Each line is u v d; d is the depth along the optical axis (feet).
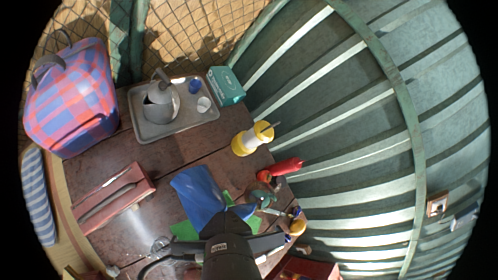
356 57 1.170
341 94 1.507
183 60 1.656
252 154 2.002
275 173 1.843
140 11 0.562
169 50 1.444
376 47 0.827
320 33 1.332
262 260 1.407
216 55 2.148
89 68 0.314
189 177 0.796
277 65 1.984
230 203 1.534
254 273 0.256
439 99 0.466
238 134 1.730
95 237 0.446
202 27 1.388
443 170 0.509
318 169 2.030
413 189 0.960
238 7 1.294
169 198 1.169
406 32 0.503
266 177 1.769
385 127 1.202
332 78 1.509
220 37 1.757
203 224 0.934
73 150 0.458
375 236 1.447
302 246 2.869
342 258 2.214
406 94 0.769
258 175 1.817
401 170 1.112
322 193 2.151
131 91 1.158
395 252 1.101
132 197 0.659
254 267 0.287
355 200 1.765
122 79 1.147
